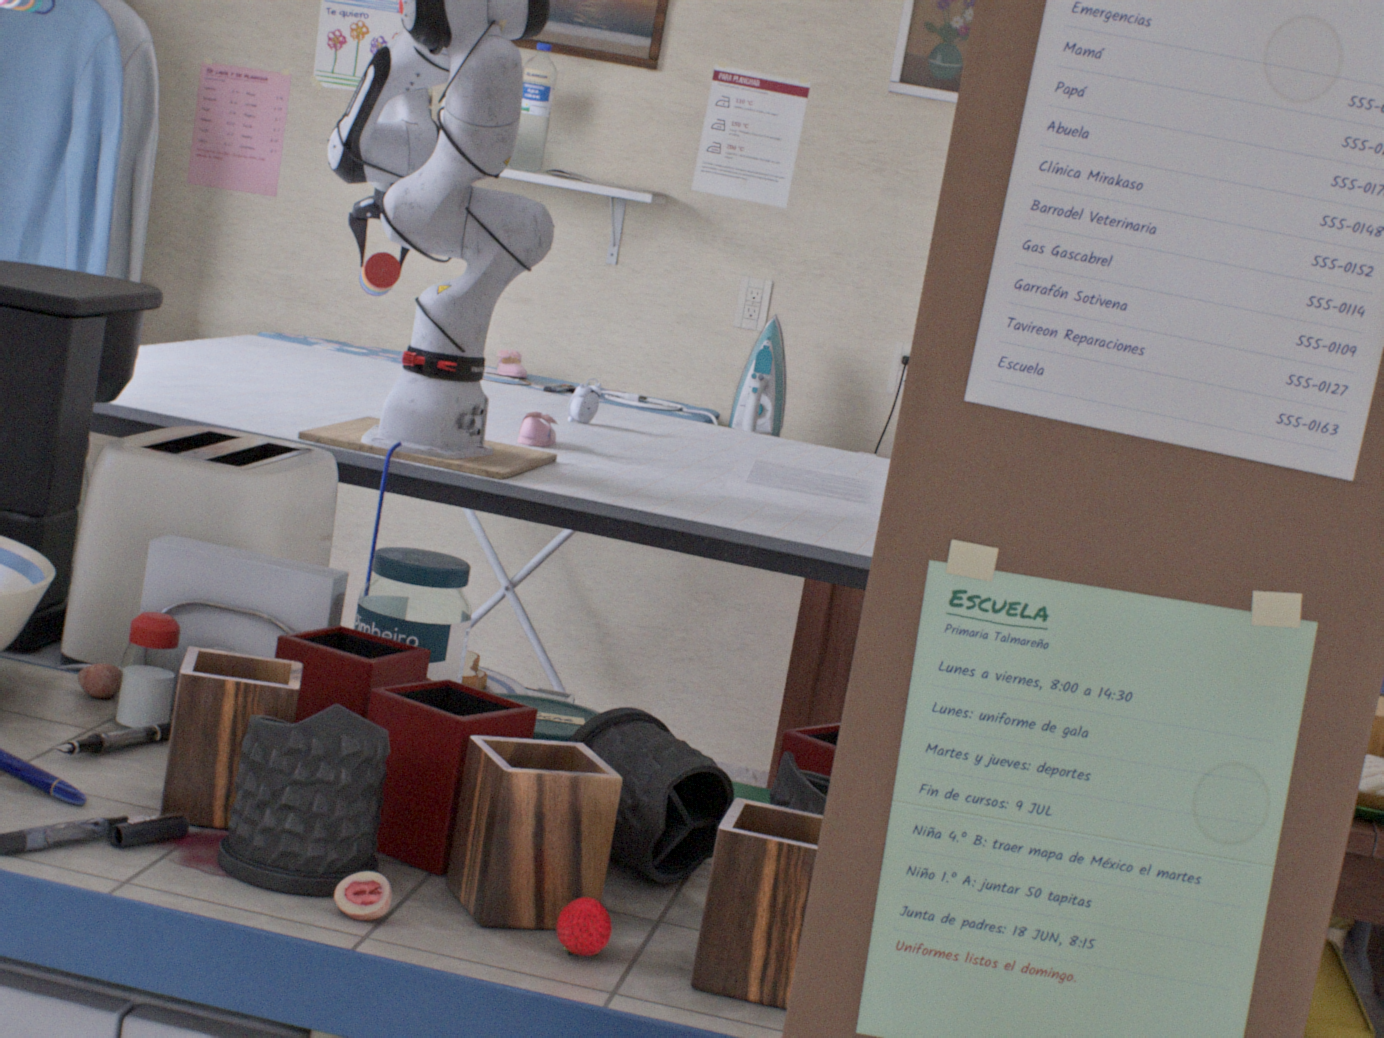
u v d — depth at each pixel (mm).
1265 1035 945
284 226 5580
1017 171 922
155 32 5576
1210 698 933
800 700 5107
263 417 3736
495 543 5587
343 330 5586
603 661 5578
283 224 5580
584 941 1450
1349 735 927
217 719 1575
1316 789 931
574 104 5443
